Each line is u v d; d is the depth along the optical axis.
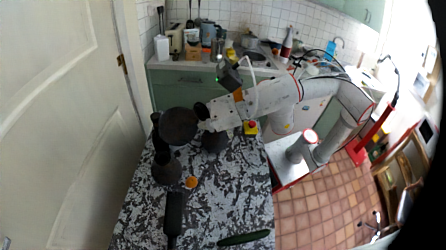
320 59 1.167
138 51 0.876
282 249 0.529
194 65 0.942
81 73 0.433
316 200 0.786
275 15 1.143
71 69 0.384
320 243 0.422
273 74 0.887
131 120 0.852
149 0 0.901
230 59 0.935
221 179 0.540
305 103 0.981
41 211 0.186
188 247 0.316
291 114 0.332
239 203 0.446
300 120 1.094
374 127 0.771
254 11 1.166
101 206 0.478
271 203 0.421
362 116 0.275
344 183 0.791
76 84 0.413
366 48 1.040
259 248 0.279
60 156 0.325
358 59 1.102
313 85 0.419
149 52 1.039
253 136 0.697
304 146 0.637
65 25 0.322
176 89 1.094
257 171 0.552
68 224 0.262
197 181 0.510
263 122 1.182
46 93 0.290
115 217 0.568
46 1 0.229
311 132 0.666
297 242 0.532
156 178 0.468
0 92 0.144
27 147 0.211
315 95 0.422
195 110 0.379
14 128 0.180
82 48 0.419
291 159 0.727
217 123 0.361
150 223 0.387
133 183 0.519
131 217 0.398
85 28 0.413
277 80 0.318
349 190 0.697
